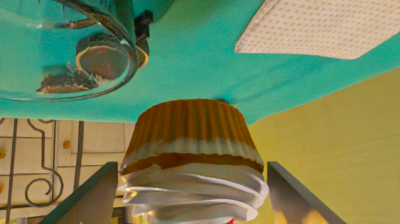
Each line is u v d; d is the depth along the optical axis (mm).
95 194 89
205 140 99
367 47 247
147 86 301
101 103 331
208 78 298
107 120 370
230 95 363
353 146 484
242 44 218
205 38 217
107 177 102
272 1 173
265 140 668
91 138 1356
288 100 392
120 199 1311
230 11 187
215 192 91
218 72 285
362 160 469
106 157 1359
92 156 1325
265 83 334
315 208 72
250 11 190
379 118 449
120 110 354
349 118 494
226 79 307
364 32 223
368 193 455
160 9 177
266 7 179
